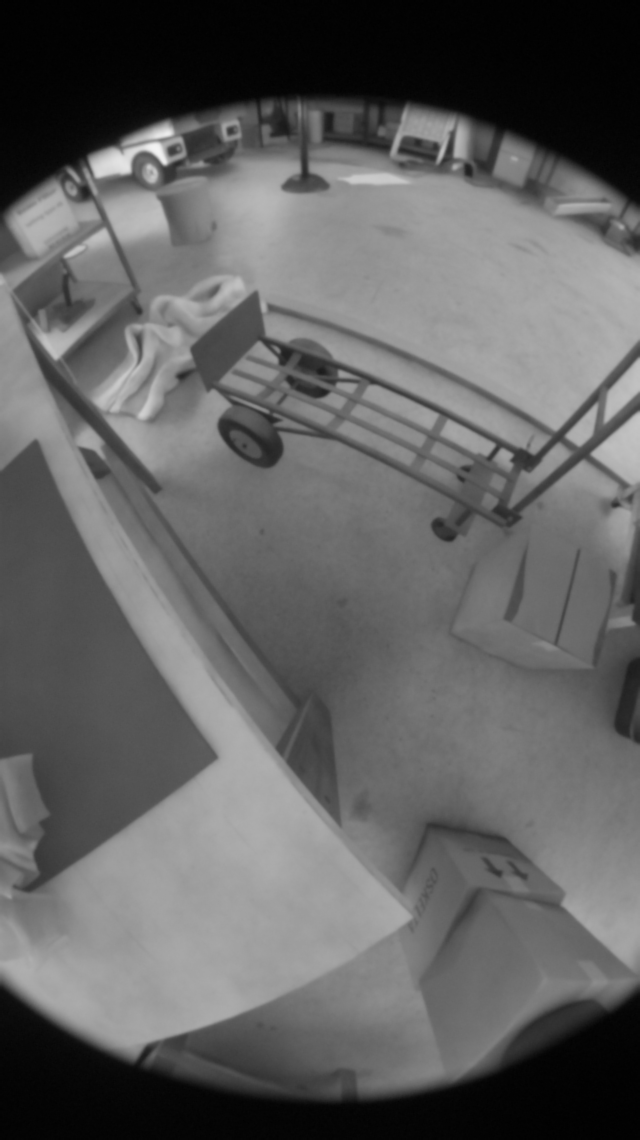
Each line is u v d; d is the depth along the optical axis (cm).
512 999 30.9
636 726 95.7
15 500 26.0
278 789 21.5
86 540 25.4
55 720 21.9
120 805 20.7
